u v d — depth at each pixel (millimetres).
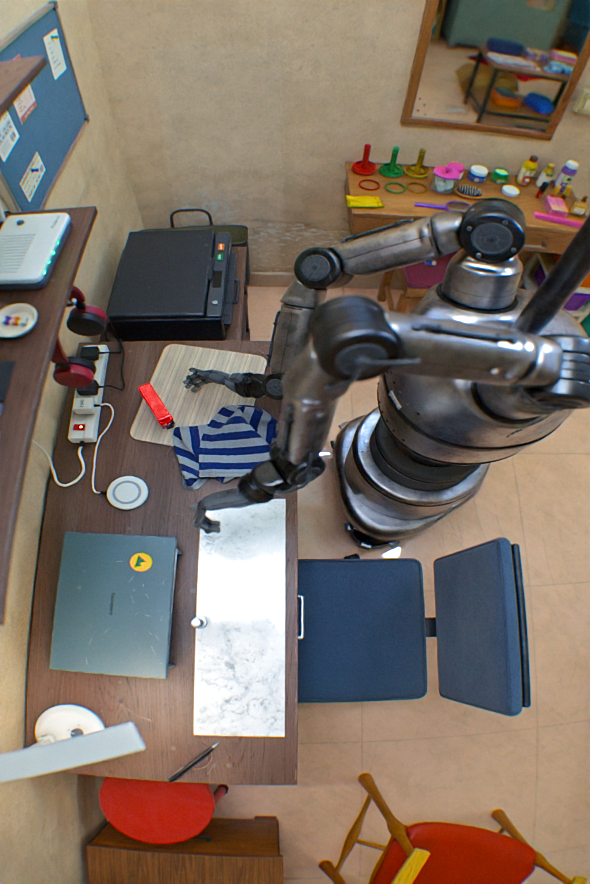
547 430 1000
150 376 1328
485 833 1120
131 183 1763
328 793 1530
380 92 1380
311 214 1949
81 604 997
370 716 1651
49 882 885
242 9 1089
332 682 1290
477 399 896
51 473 1213
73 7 962
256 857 1124
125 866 1093
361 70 1300
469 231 839
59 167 1106
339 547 1907
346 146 1609
